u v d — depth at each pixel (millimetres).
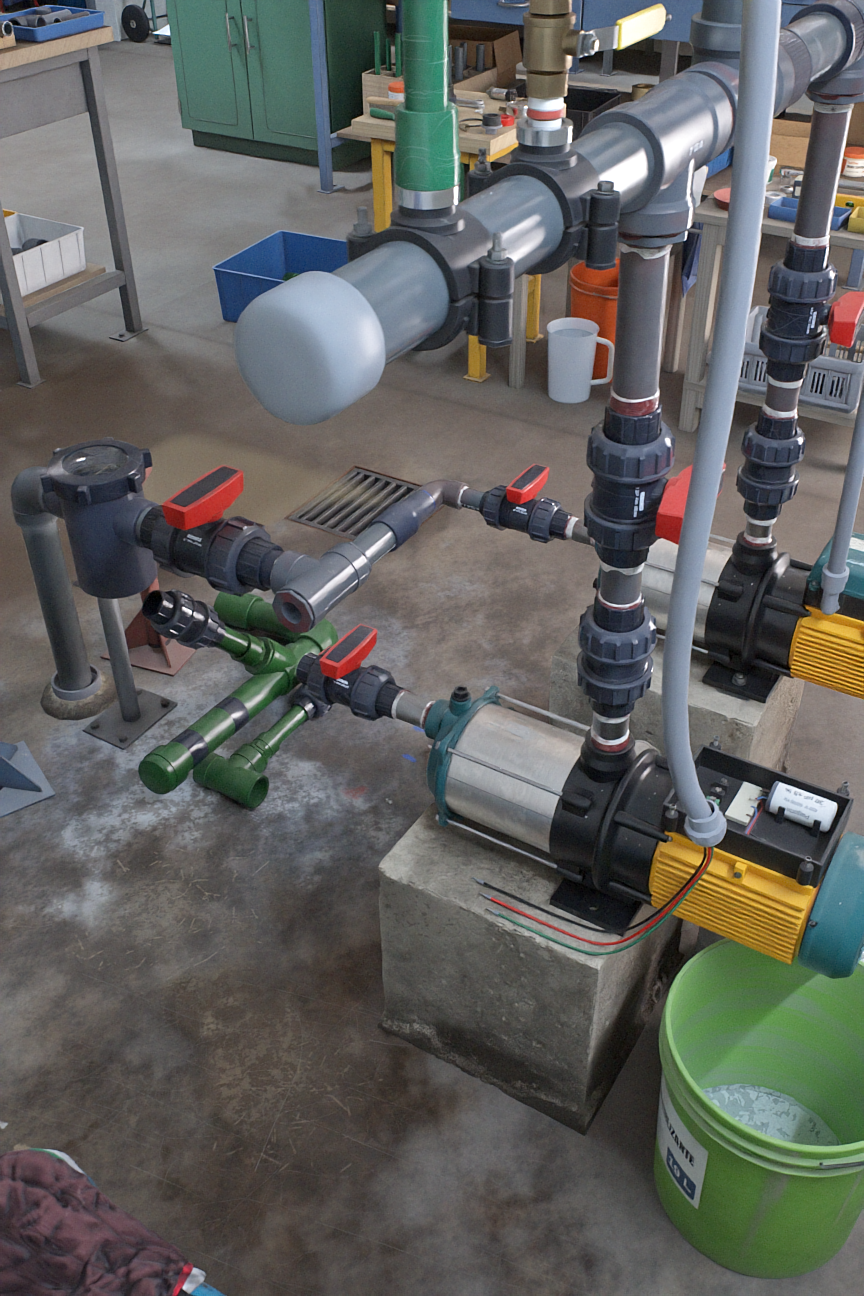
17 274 3361
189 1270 1098
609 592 1254
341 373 634
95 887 1952
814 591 1661
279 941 1860
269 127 5086
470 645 2451
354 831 2043
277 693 2238
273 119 5055
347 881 1955
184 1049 1710
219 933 1874
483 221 752
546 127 802
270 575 1804
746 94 830
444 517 2848
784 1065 1591
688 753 1199
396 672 2384
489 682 2356
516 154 818
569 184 812
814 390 2946
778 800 1346
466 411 3285
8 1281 1034
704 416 976
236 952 1844
